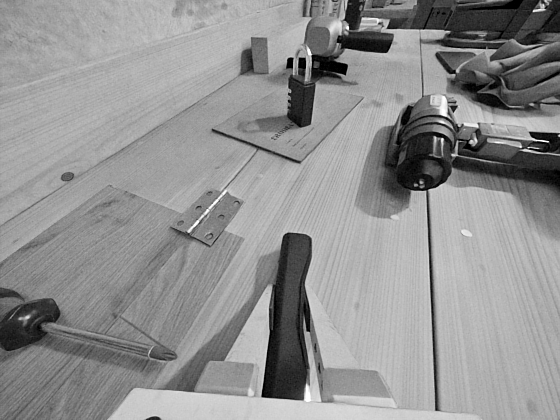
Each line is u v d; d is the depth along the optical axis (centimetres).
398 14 139.4
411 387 11.3
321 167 24.3
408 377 11.5
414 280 15.1
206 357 12.6
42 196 23.0
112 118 27.0
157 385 11.9
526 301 13.8
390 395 5.4
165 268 16.6
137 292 15.4
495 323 13.0
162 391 5.1
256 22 48.4
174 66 32.7
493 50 51.6
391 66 47.5
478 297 14.1
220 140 29.6
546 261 15.5
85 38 23.8
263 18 50.4
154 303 14.8
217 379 6.0
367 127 29.9
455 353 12.1
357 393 5.5
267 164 25.3
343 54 56.4
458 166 23.2
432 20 264.7
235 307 14.5
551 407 10.5
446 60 45.8
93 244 18.6
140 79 28.6
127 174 25.4
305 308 11.4
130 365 12.5
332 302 14.4
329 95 37.2
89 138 25.3
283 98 37.4
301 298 12.2
